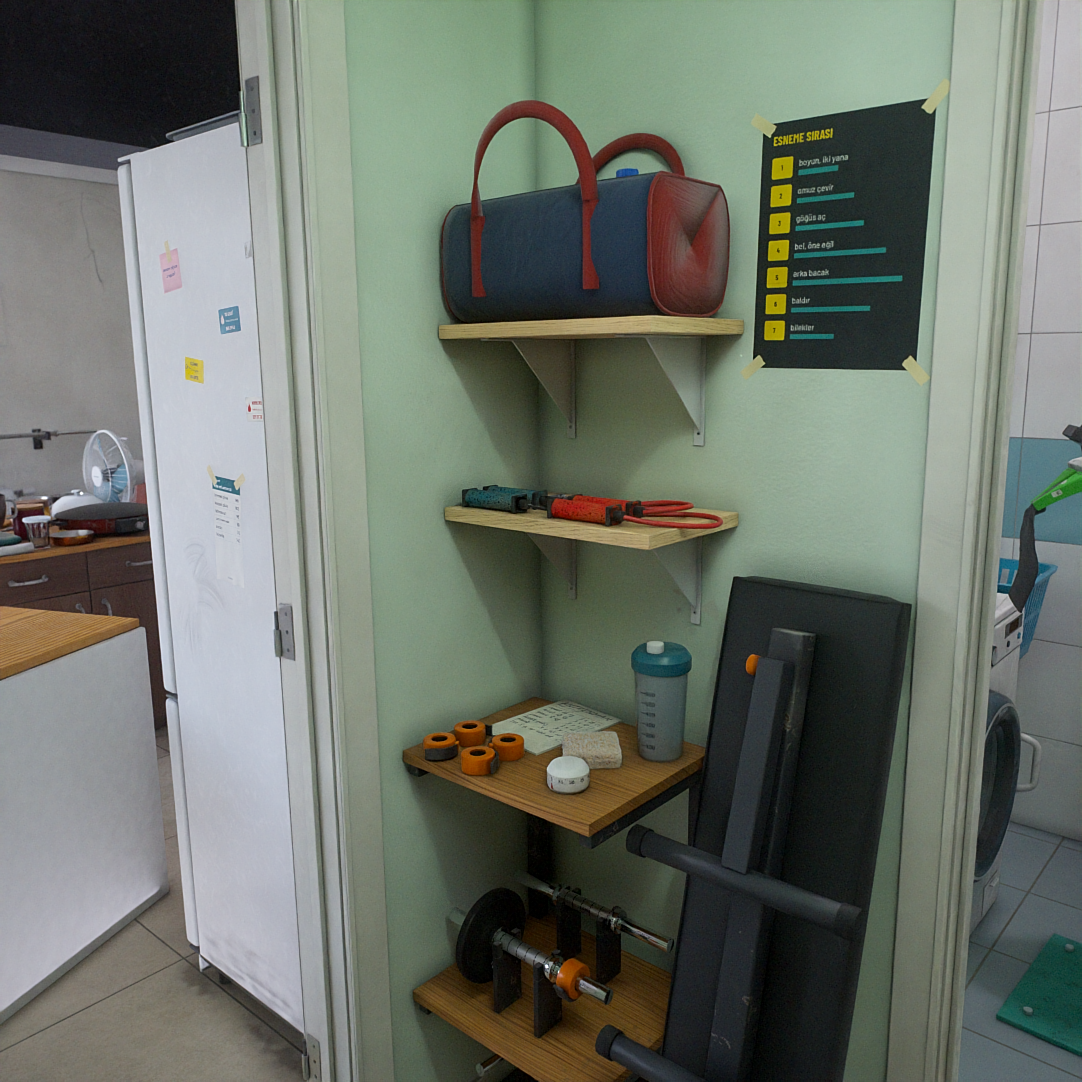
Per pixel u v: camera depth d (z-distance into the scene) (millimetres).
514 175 1635
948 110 1207
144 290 1920
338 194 1355
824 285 1359
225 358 1759
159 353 1917
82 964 2309
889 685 1298
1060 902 2525
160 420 1956
